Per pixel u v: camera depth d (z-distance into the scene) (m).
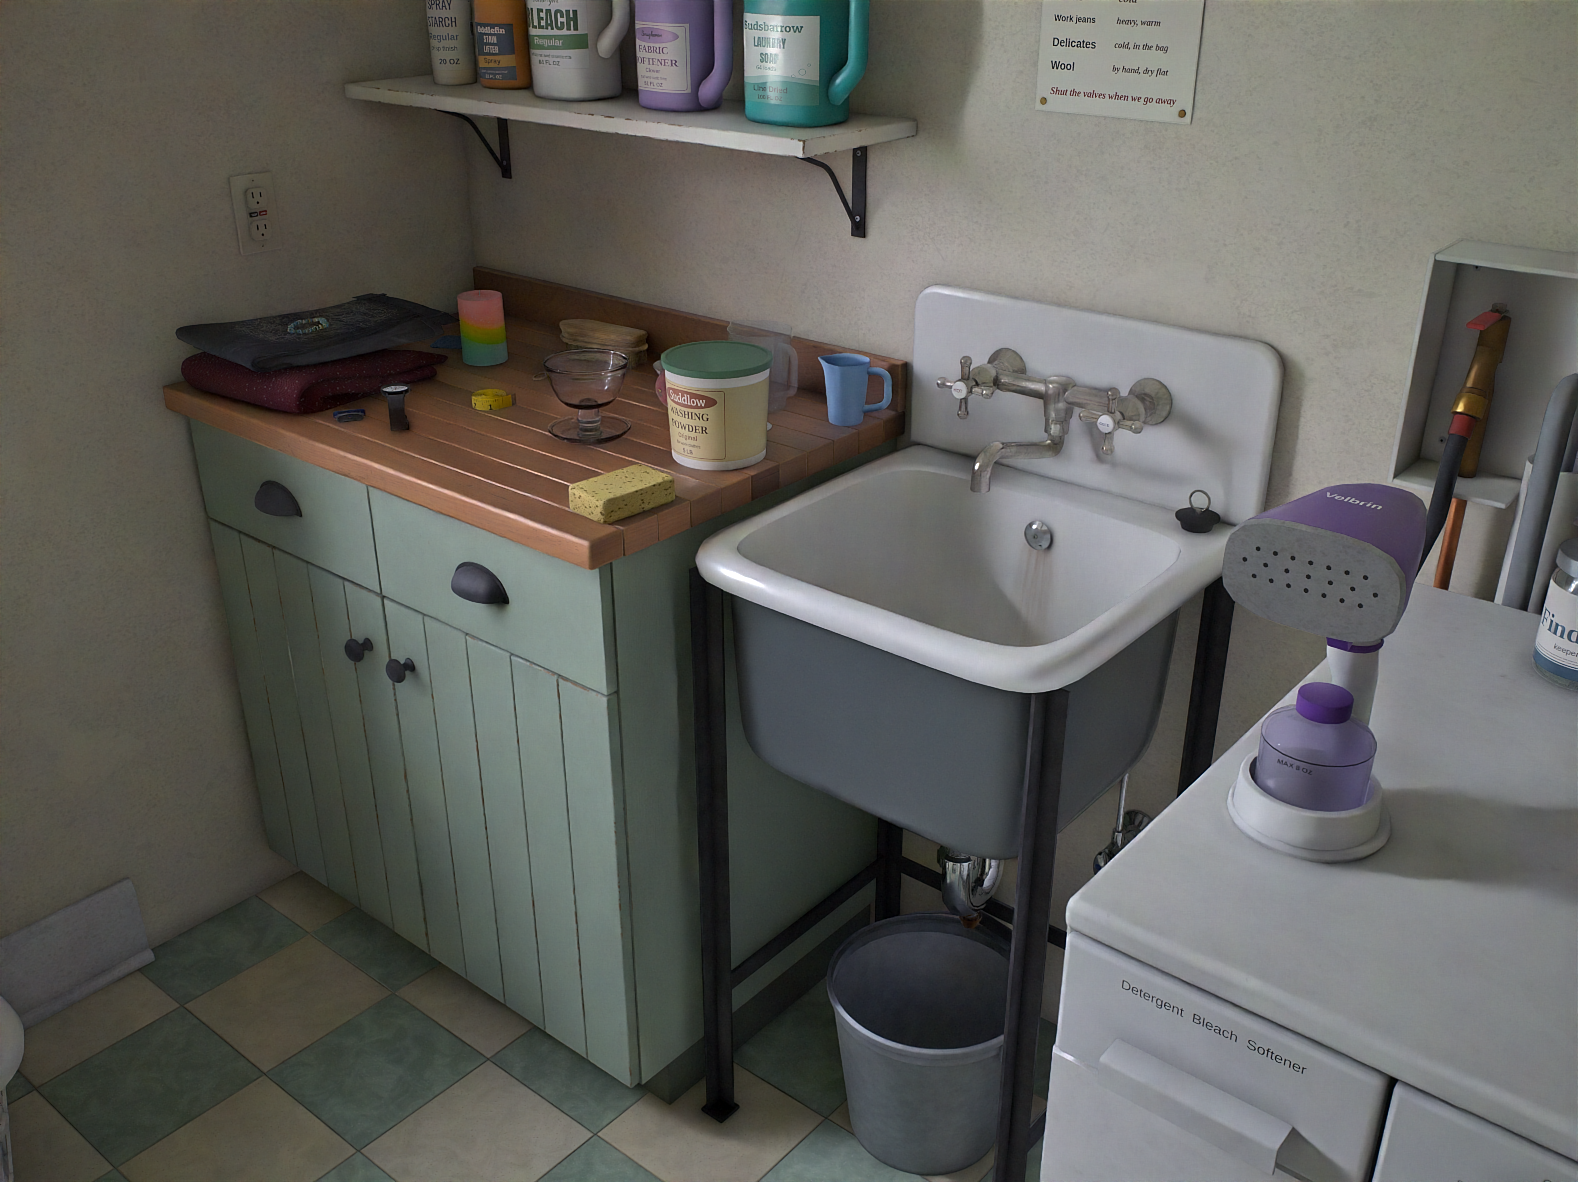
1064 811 1.605
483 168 2.425
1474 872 1.062
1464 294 1.501
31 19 1.870
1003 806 1.544
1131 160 1.692
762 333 2.121
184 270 2.120
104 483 2.116
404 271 2.413
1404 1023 0.920
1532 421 1.500
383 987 2.312
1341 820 1.058
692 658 1.763
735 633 1.718
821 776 1.695
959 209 1.862
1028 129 1.763
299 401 1.985
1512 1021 0.921
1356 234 1.557
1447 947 0.986
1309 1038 0.949
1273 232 1.614
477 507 1.717
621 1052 1.969
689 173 2.136
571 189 2.306
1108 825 2.040
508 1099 2.097
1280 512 0.982
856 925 2.364
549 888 1.947
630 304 2.277
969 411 1.924
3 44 1.853
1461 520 1.553
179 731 2.325
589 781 1.803
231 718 2.393
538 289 2.405
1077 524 1.802
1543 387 1.483
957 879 1.908
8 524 2.025
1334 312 1.600
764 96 1.791
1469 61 1.433
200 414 2.076
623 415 2.000
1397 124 1.495
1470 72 1.436
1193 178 1.652
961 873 1.894
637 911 1.881
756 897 2.091
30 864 2.190
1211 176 1.638
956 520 1.917
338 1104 2.088
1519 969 0.966
